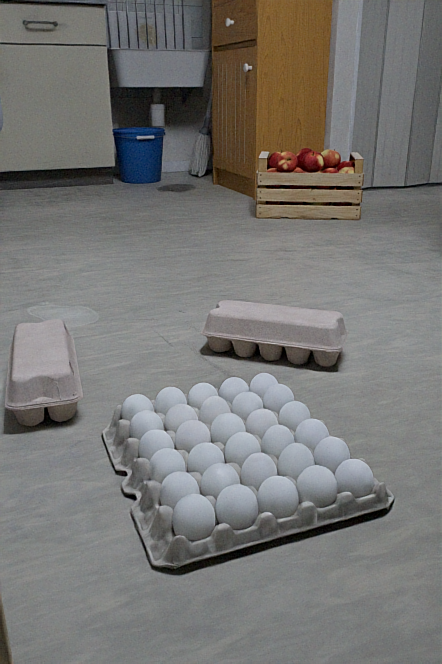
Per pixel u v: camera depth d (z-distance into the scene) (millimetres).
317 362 1028
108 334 1172
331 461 696
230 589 575
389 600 562
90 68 2743
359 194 2142
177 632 529
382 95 2680
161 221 2169
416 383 975
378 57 2603
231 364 1043
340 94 2514
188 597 566
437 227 2065
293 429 782
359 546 628
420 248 1795
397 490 715
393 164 2803
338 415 880
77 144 2837
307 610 551
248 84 2468
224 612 549
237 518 606
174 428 773
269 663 501
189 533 592
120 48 2825
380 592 571
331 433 834
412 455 784
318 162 2136
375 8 2509
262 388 860
